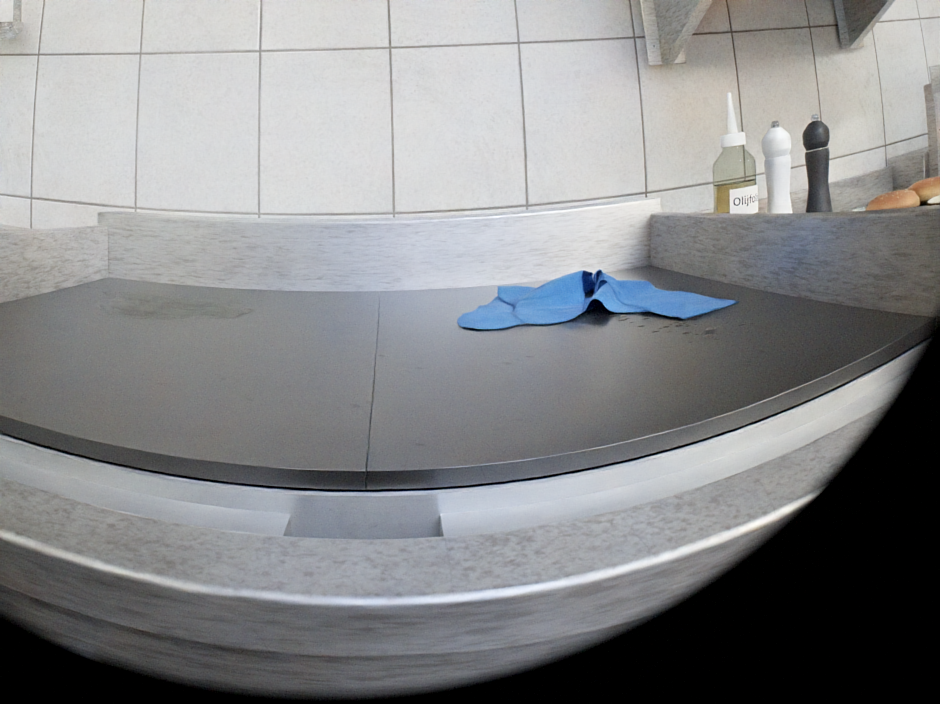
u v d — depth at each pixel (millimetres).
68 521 147
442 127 906
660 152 857
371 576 130
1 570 120
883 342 204
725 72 878
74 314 522
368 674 111
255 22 978
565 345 409
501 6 948
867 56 845
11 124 968
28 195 931
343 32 960
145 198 915
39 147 953
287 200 897
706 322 384
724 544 104
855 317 267
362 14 965
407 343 470
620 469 205
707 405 227
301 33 966
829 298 325
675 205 831
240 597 118
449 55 935
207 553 142
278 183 905
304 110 932
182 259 784
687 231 619
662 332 389
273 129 929
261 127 931
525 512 199
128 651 117
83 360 375
